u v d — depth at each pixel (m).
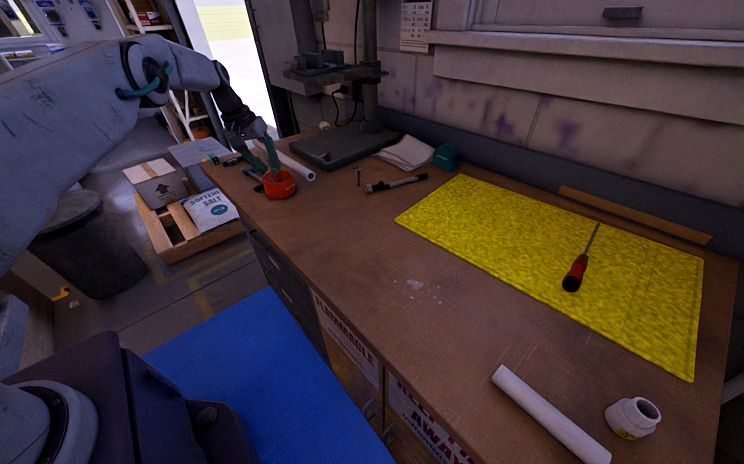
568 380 0.368
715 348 0.396
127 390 0.246
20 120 0.195
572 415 0.337
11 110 0.190
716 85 0.457
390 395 0.614
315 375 0.438
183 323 1.523
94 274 1.552
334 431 0.380
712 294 0.467
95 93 0.255
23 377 0.235
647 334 0.411
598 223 0.604
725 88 0.452
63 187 0.221
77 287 1.593
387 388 0.606
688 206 0.539
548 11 0.606
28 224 0.193
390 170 0.841
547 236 0.584
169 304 1.624
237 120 0.571
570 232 0.592
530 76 0.645
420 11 0.773
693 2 0.465
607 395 0.353
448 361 0.391
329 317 0.704
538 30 0.617
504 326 0.431
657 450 0.309
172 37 2.772
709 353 0.391
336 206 0.699
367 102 0.952
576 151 0.658
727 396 0.558
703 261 0.519
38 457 0.170
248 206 0.709
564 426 0.307
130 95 0.286
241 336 0.493
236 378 0.437
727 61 0.419
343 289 0.495
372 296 0.482
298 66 0.712
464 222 0.629
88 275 1.538
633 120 0.560
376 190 0.753
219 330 0.503
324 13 0.709
